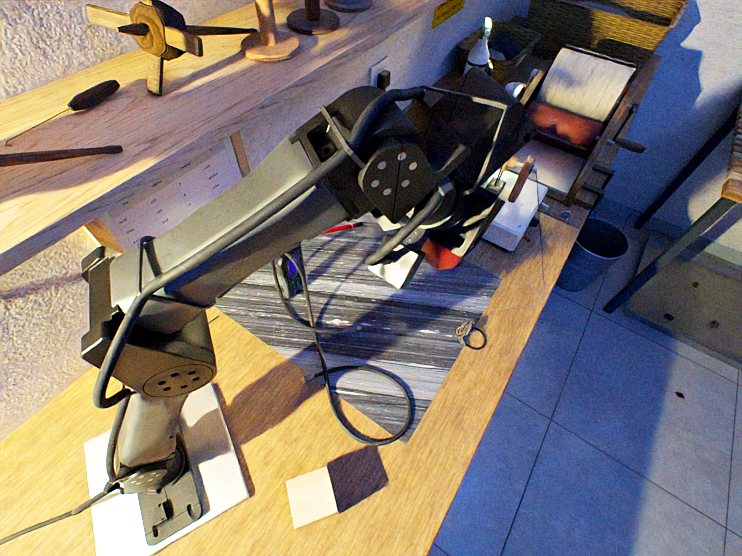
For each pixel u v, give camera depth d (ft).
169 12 1.284
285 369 2.303
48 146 1.220
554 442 4.616
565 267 5.674
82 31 1.457
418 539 1.832
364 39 1.789
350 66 2.953
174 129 1.305
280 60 1.616
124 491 1.593
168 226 2.182
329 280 2.704
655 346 5.460
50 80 1.448
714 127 5.444
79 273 1.915
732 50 4.844
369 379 2.285
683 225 6.550
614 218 6.997
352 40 1.775
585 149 3.790
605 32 4.354
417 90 0.913
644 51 4.270
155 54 1.343
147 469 1.540
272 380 2.259
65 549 1.755
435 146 0.884
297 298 2.602
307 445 2.056
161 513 1.769
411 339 2.456
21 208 1.057
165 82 1.481
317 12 1.800
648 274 4.950
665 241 6.518
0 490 1.880
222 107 1.398
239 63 1.597
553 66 3.448
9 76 1.348
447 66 4.542
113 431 1.135
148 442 1.412
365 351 2.392
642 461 4.538
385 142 0.752
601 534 4.086
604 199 6.992
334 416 2.152
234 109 1.394
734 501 4.337
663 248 6.584
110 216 1.862
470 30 4.600
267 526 1.836
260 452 2.026
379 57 3.231
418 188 0.873
